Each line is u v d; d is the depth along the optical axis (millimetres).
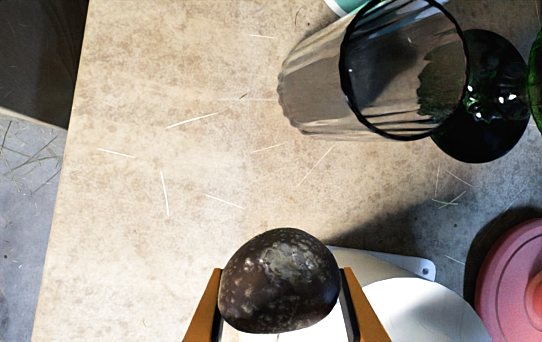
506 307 337
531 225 343
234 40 292
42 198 1067
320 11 308
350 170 319
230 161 294
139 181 278
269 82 299
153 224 281
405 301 248
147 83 277
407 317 245
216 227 293
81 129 267
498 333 336
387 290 245
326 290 145
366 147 322
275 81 301
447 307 256
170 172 283
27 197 1058
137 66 275
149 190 280
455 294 258
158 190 281
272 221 304
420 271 333
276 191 304
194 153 287
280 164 304
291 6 302
